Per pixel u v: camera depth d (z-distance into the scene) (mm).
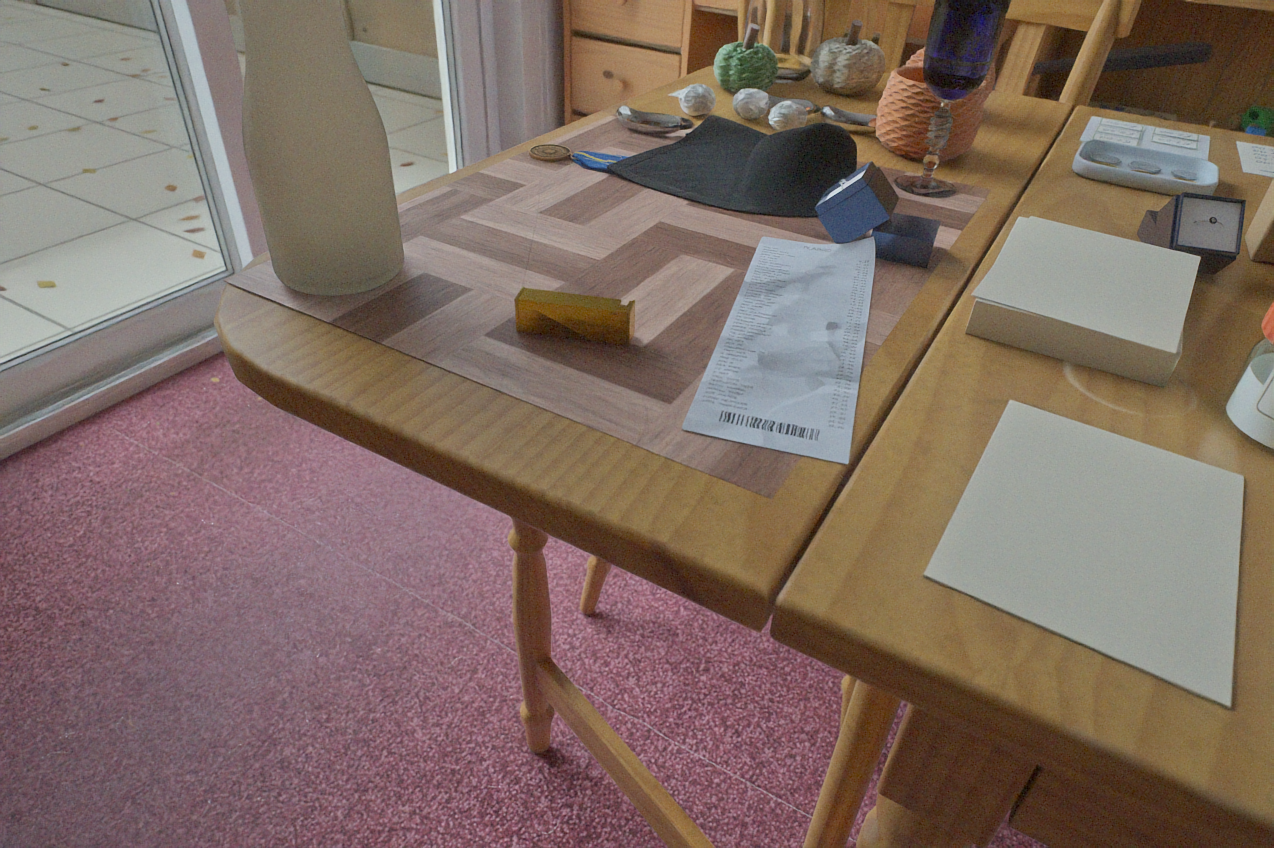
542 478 357
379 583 1285
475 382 415
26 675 1125
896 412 409
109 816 976
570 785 1032
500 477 359
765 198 615
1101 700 277
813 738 1100
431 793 1016
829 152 641
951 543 334
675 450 377
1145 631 301
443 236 553
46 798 990
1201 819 257
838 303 499
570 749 1072
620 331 443
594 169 667
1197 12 1945
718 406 405
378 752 1056
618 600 1279
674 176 662
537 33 2219
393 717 1098
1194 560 332
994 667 286
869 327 478
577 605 1267
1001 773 358
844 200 545
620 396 410
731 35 2272
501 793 1020
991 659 289
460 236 554
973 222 615
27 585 1251
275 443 1552
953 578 318
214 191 1744
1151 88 2063
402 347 438
